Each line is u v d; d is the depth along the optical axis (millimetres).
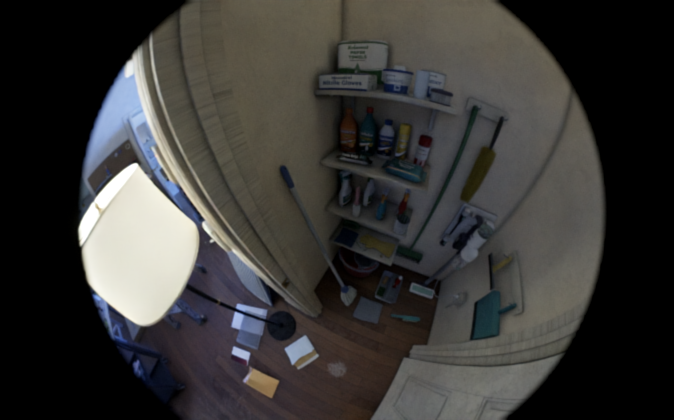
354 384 873
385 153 825
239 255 447
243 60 275
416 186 678
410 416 392
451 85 502
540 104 291
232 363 894
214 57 135
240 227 326
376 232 1416
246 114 372
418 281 1500
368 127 746
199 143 187
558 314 174
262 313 1254
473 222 879
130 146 1294
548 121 304
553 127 298
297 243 904
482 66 367
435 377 498
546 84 207
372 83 510
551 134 325
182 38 69
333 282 1527
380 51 459
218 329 1093
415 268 1536
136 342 564
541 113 312
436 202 903
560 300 193
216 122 190
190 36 76
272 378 856
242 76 301
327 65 561
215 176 235
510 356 236
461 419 170
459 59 402
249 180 311
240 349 1003
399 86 456
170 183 2999
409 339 1114
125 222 136
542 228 413
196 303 1228
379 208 953
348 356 1046
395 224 916
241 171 284
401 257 1519
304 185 781
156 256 200
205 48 113
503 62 294
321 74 560
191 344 907
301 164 701
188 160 180
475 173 637
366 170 763
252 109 382
